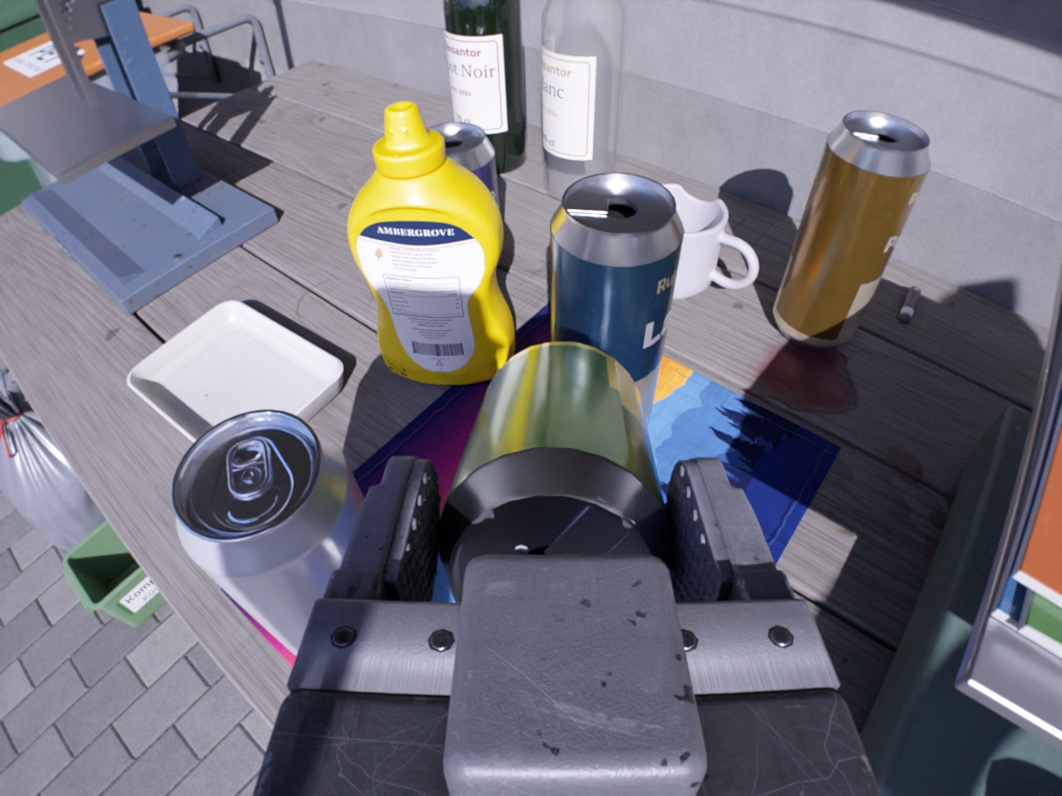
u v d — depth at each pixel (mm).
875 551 346
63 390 445
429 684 97
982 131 421
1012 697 148
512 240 552
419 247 349
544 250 541
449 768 66
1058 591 152
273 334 463
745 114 542
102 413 428
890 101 453
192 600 333
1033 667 153
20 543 1289
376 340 471
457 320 391
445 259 356
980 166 438
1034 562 159
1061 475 177
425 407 426
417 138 317
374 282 377
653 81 580
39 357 472
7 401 967
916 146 336
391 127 311
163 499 379
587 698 73
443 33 706
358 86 810
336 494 207
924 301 491
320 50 874
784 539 351
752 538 134
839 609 324
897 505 365
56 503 1074
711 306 489
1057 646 148
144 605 1152
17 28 883
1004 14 361
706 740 88
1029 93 382
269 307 501
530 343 462
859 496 371
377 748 87
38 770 963
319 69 865
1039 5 343
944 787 212
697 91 558
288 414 217
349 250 550
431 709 92
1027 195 426
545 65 502
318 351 435
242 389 437
